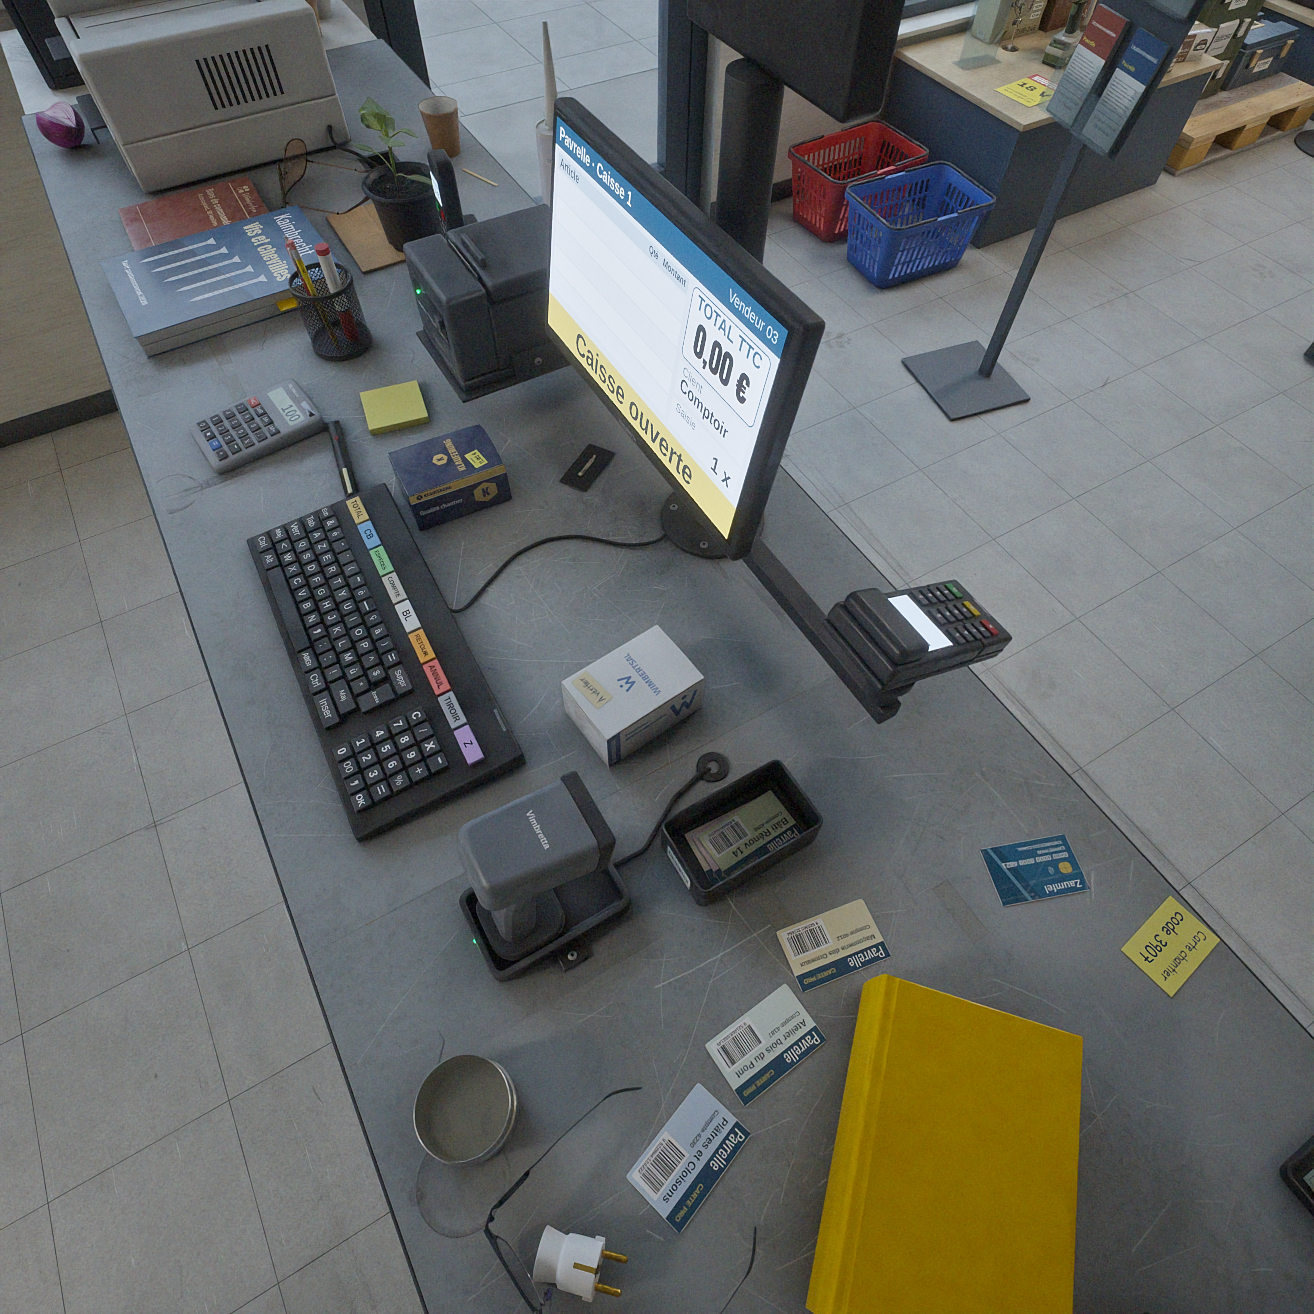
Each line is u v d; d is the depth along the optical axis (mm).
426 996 682
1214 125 3164
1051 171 2824
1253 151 3348
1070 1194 553
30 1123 1421
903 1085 591
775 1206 606
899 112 2977
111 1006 1526
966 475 2310
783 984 690
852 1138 581
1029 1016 679
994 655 745
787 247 2923
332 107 1395
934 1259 535
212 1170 1387
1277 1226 602
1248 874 1689
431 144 1421
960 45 2884
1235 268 2887
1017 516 2227
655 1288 578
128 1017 1516
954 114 2782
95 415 2392
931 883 740
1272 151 3350
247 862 1678
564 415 1074
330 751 789
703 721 827
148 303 1139
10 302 2083
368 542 914
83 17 1345
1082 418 2447
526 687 847
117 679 1912
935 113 2846
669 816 772
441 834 759
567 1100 642
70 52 1278
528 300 954
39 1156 1394
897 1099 586
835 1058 660
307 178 1390
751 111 586
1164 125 2957
